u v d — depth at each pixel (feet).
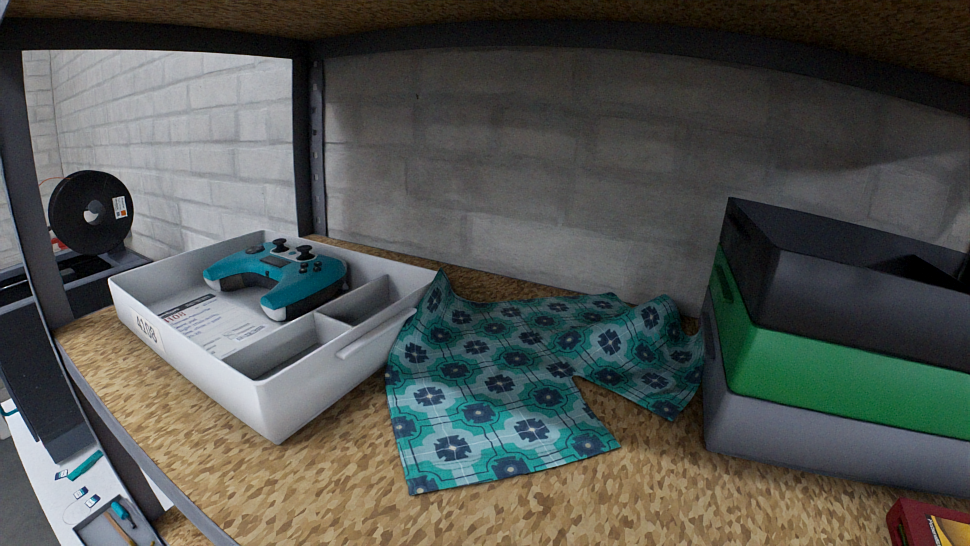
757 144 1.250
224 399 0.800
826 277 0.619
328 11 1.296
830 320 0.635
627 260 1.594
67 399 1.994
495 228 1.782
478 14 1.374
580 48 1.396
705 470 0.783
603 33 1.314
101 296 2.202
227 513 0.594
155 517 1.445
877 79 0.967
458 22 1.510
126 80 2.859
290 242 1.597
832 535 0.580
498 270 1.847
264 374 0.968
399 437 0.845
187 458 0.688
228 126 2.335
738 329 0.800
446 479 0.744
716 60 1.214
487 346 1.231
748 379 0.738
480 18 1.434
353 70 1.819
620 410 0.985
